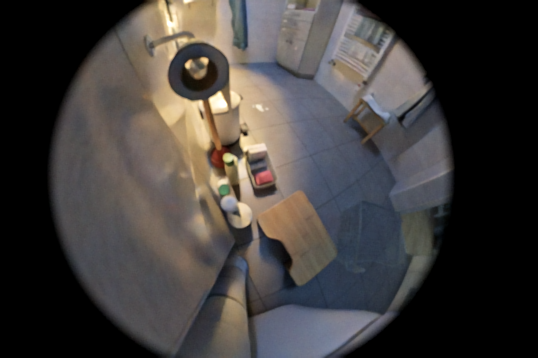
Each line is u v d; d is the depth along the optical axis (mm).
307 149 711
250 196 576
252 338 145
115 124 51
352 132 848
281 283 415
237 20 661
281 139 726
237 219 397
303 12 456
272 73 1179
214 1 402
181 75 94
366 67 512
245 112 811
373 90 610
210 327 76
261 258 464
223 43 949
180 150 209
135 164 74
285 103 897
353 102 893
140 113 88
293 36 785
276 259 464
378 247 459
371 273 390
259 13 641
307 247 330
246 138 712
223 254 237
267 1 484
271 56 1297
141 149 86
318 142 745
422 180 319
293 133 756
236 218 398
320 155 701
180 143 219
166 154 143
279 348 92
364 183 645
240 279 284
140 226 60
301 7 465
